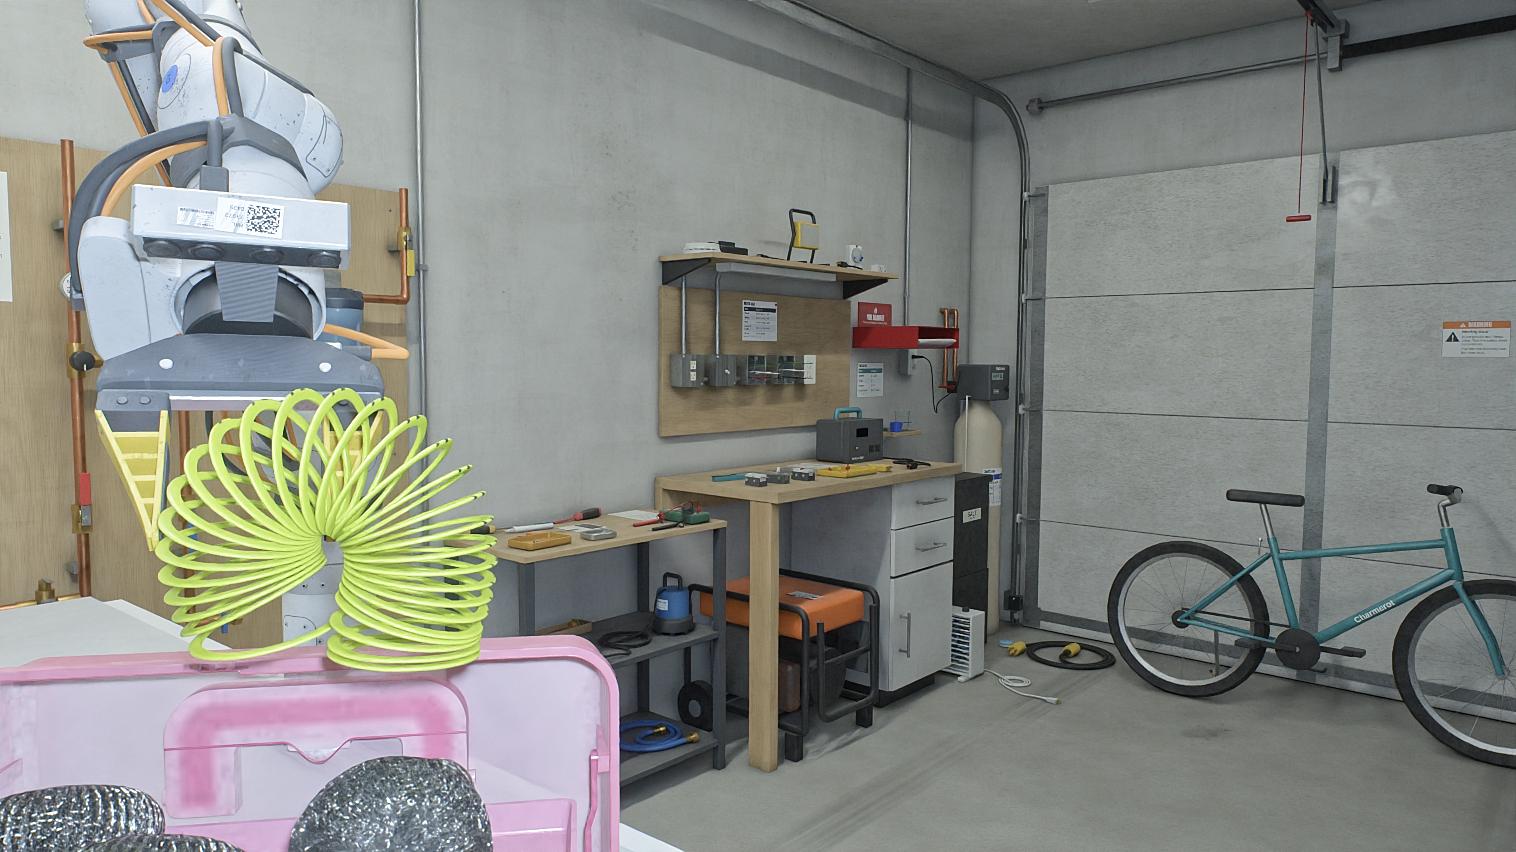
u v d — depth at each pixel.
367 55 2.546
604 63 3.134
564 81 3.020
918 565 3.714
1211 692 3.758
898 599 3.619
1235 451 4.137
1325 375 3.901
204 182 0.457
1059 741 3.374
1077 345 4.566
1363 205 3.788
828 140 4.031
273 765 1.006
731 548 3.706
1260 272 4.038
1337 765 3.189
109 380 0.461
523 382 2.961
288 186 0.559
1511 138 3.483
